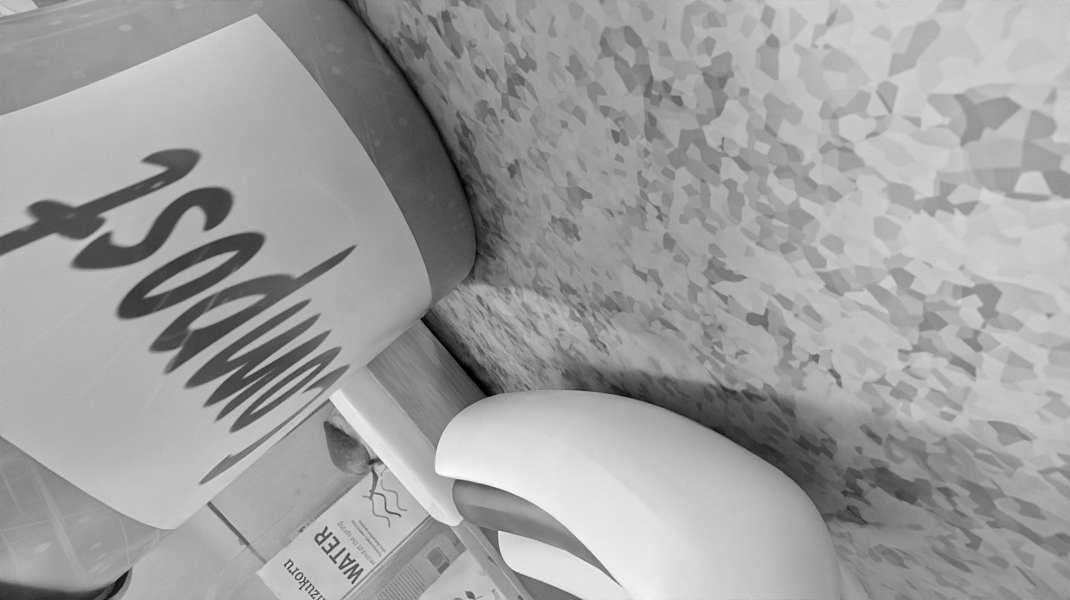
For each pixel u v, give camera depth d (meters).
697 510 0.111
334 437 0.451
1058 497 0.094
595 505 0.132
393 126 0.158
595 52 0.106
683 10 0.089
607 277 0.149
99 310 0.127
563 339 0.193
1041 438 0.090
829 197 0.090
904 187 0.081
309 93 0.148
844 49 0.076
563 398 0.174
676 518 0.112
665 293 0.135
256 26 0.149
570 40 0.109
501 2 0.116
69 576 0.142
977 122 0.070
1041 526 0.100
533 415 0.172
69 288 0.124
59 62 0.137
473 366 0.292
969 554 0.116
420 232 0.169
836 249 0.095
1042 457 0.091
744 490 0.114
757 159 0.095
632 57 0.101
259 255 0.142
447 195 0.171
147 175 0.132
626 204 0.126
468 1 0.124
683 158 0.106
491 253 0.193
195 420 0.144
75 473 0.130
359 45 0.155
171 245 0.133
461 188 0.174
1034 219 0.072
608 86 0.109
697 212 0.112
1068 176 0.067
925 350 0.094
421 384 0.283
